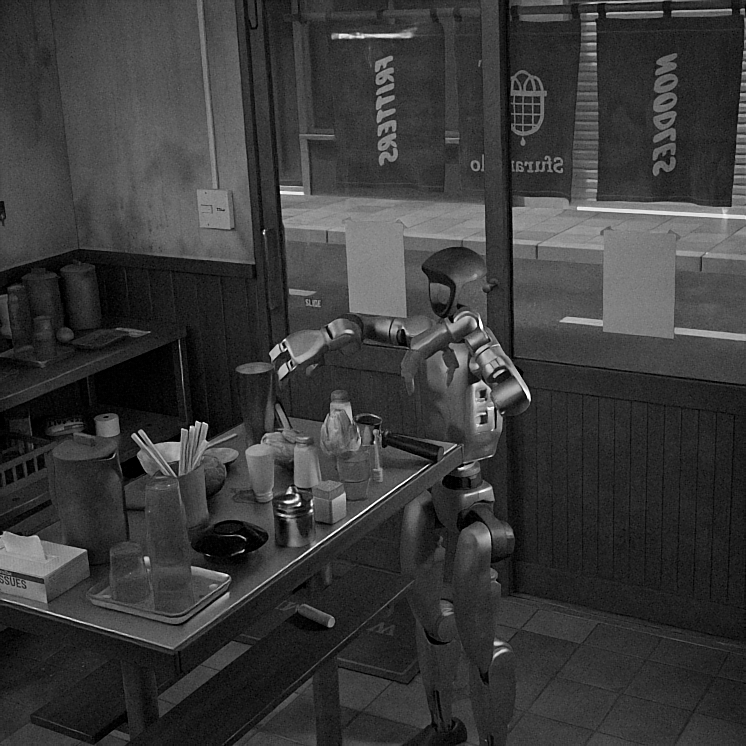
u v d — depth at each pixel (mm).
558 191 3745
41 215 4369
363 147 4048
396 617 3939
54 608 2135
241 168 4070
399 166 4005
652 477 3709
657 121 3522
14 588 2182
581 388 3735
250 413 2782
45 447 3952
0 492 3816
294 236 10174
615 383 3673
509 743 3282
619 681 3538
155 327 4307
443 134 3904
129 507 2515
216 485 2493
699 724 3322
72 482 2236
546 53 3630
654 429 3663
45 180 4366
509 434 3882
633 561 3821
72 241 4512
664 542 3749
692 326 7281
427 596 3107
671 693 3468
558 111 3657
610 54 3546
